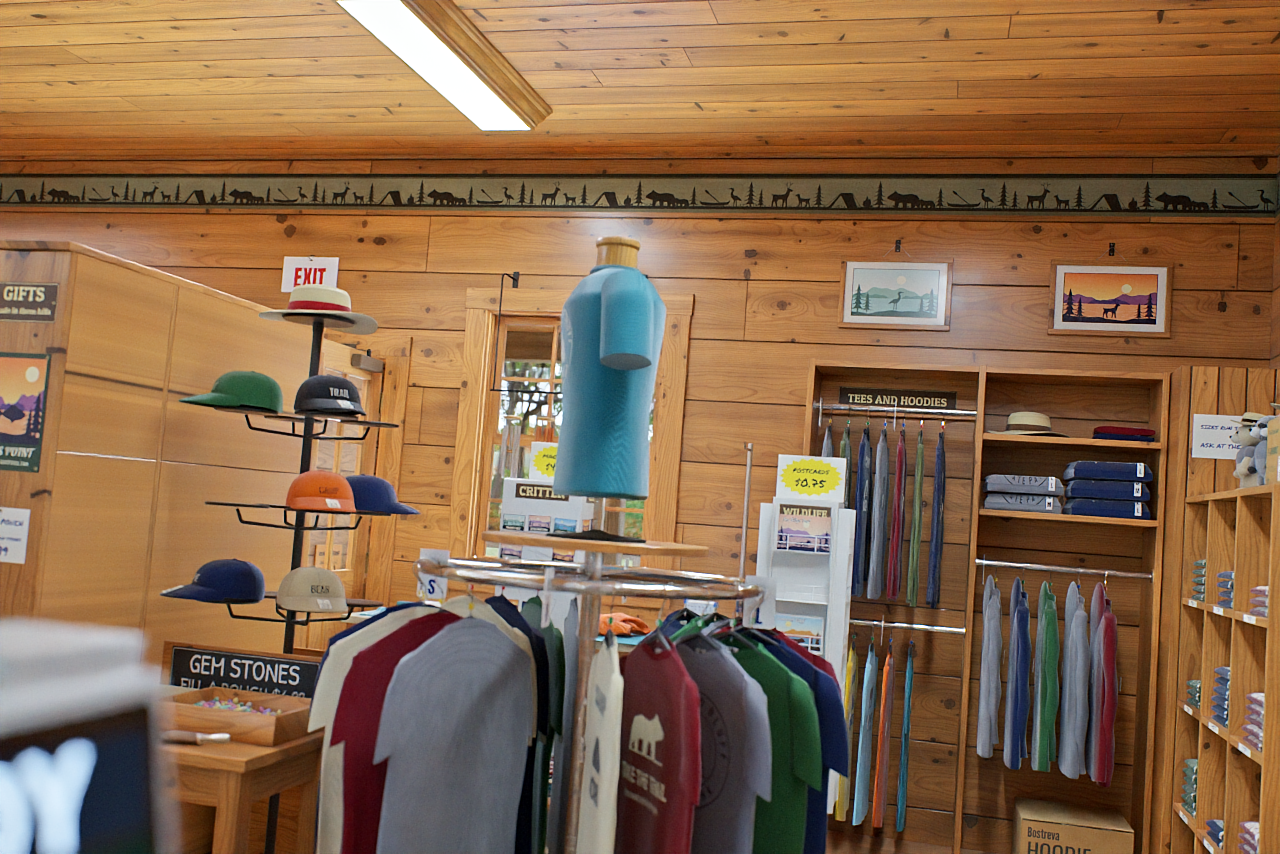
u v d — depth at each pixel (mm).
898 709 5019
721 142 5253
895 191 5202
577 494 2666
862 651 5075
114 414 3065
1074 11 3704
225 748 2701
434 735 2387
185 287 3320
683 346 5361
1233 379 4353
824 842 2540
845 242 5238
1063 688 4640
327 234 5873
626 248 2811
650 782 2382
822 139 5111
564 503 3493
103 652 726
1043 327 5003
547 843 3230
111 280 3026
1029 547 4944
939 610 5011
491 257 5647
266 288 5932
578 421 2699
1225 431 4345
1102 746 4378
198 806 3512
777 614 3394
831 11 3834
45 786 484
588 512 3551
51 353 2874
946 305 5089
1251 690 3510
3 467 2880
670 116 4960
